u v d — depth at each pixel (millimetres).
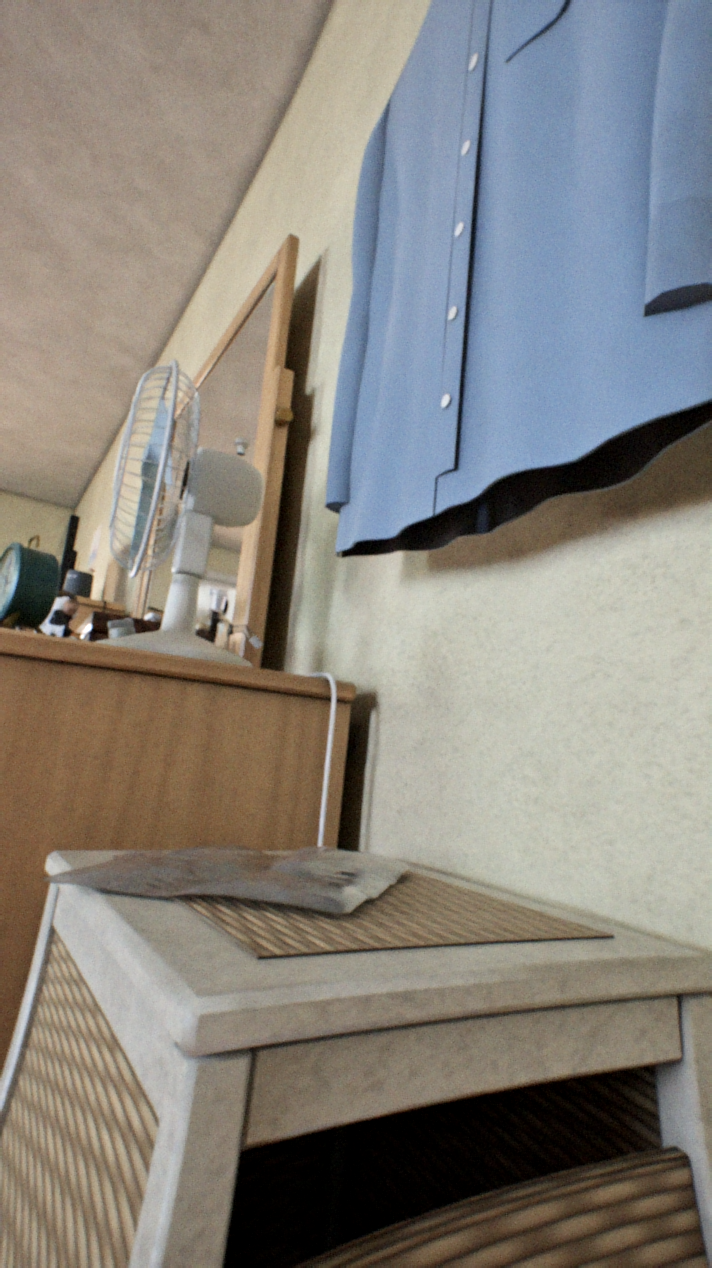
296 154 1731
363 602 986
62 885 517
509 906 504
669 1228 384
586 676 604
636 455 508
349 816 902
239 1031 265
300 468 1311
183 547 913
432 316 677
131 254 2435
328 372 1279
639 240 479
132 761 729
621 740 561
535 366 533
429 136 788
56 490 4687
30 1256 396
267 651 1274
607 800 561
